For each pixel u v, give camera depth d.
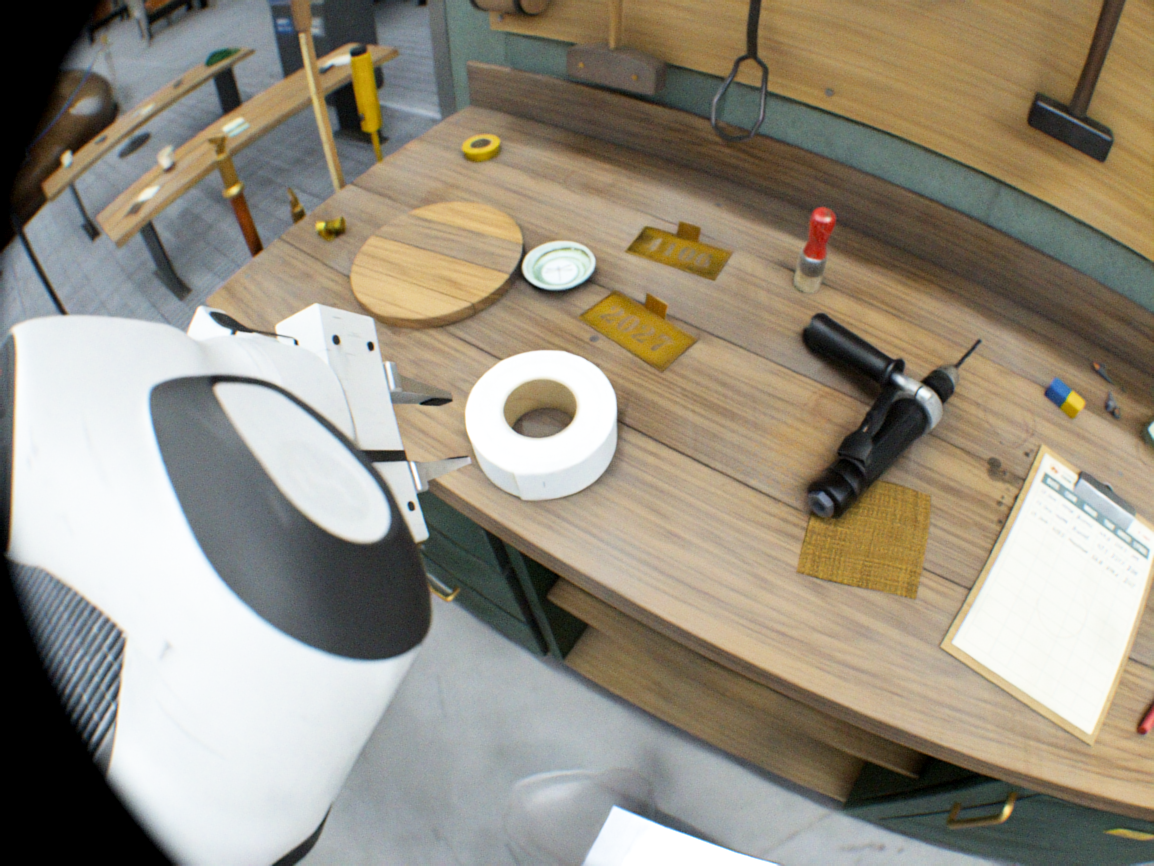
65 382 0.108
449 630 1.367
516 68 1.099
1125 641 0.546
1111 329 0.821
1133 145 0.632
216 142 0.714
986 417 0.748
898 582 0.603
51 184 1.918
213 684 0.113
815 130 0.915
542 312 0.810
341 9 2.565
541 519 0.627
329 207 0.946
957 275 0.924
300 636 0.121
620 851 0.451
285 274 0.836
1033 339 0.849
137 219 1.640
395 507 0.175
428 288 0.799
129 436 0.121
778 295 0.858
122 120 2.304
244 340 0.218
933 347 0.818
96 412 0.115
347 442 0.183
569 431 0.633
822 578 0.603
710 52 0.880
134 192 1.765
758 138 0.943
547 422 0.703
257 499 0.128
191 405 0.136
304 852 0.154
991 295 0.902
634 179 1.016
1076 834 0.618
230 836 0.119
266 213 2.387
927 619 0.578
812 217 0.783
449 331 0.781
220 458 0.129
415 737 1.185
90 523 0.102
